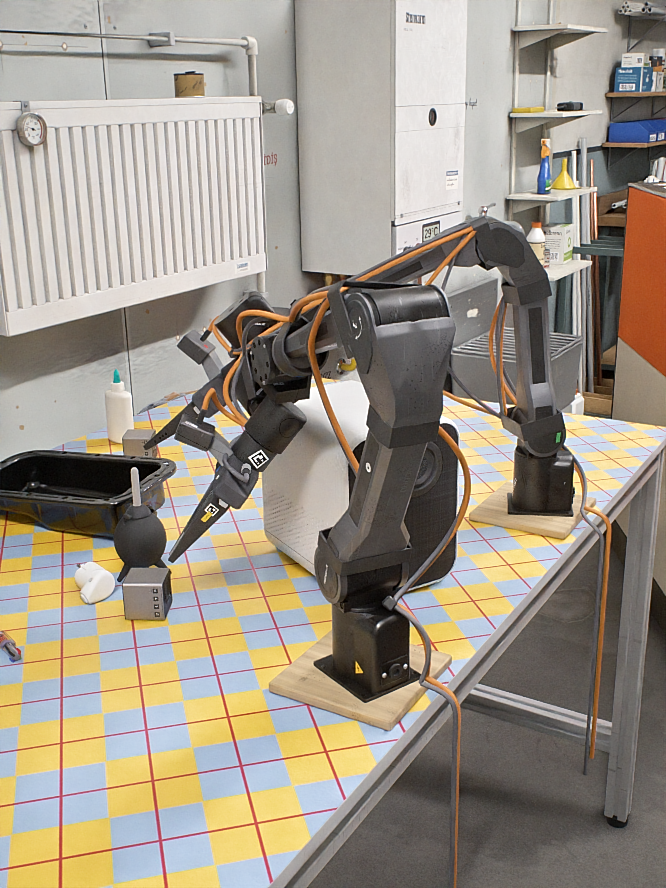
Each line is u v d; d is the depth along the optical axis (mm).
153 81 2223
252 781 949
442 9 2652
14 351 2016
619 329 3314
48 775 963
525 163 4041
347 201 2681
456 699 1050
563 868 2051
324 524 1253
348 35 2544
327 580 1051
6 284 1806
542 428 1449
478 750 2422
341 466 1190
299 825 891
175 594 1307
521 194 3925
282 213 2706
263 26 2513
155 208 2097
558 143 4356
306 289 2861
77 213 1928
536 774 2333
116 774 963
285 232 2732
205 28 2337
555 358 3533
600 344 4932
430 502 1270
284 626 1224
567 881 2017
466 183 3619
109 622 1241
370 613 1050
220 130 2232
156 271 2131
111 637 1206
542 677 2716
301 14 2597
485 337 3792
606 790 2147
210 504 1188
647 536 1934
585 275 4694
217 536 1476
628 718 2069
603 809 2216
